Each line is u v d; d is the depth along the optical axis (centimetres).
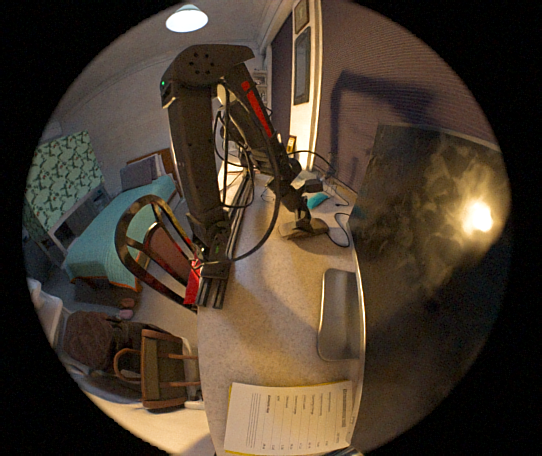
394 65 13.9
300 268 34.9
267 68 113.4
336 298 27.0
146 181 153.9
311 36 31.0
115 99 82.8
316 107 64.8
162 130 158.2
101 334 22.3
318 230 42.3
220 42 80.1
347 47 23.0
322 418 8.6
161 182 165.6
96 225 87.3
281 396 12.8
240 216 48.0
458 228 5.5
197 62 7.1
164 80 8.2
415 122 20.1
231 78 12.1
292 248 40.0
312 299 28.4
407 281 11.6
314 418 8.8
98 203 249.6
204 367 16.8
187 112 11.3
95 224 88.9
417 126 9.3
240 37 76.0
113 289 92.0
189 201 20.3
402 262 13.5
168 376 31.3
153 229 46.3
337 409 9.4
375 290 18.1
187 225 176.6
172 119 12.1
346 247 40.0
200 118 13.0
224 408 11.1
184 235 69.0
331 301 26.6
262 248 40.0
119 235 29.3
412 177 12.4
